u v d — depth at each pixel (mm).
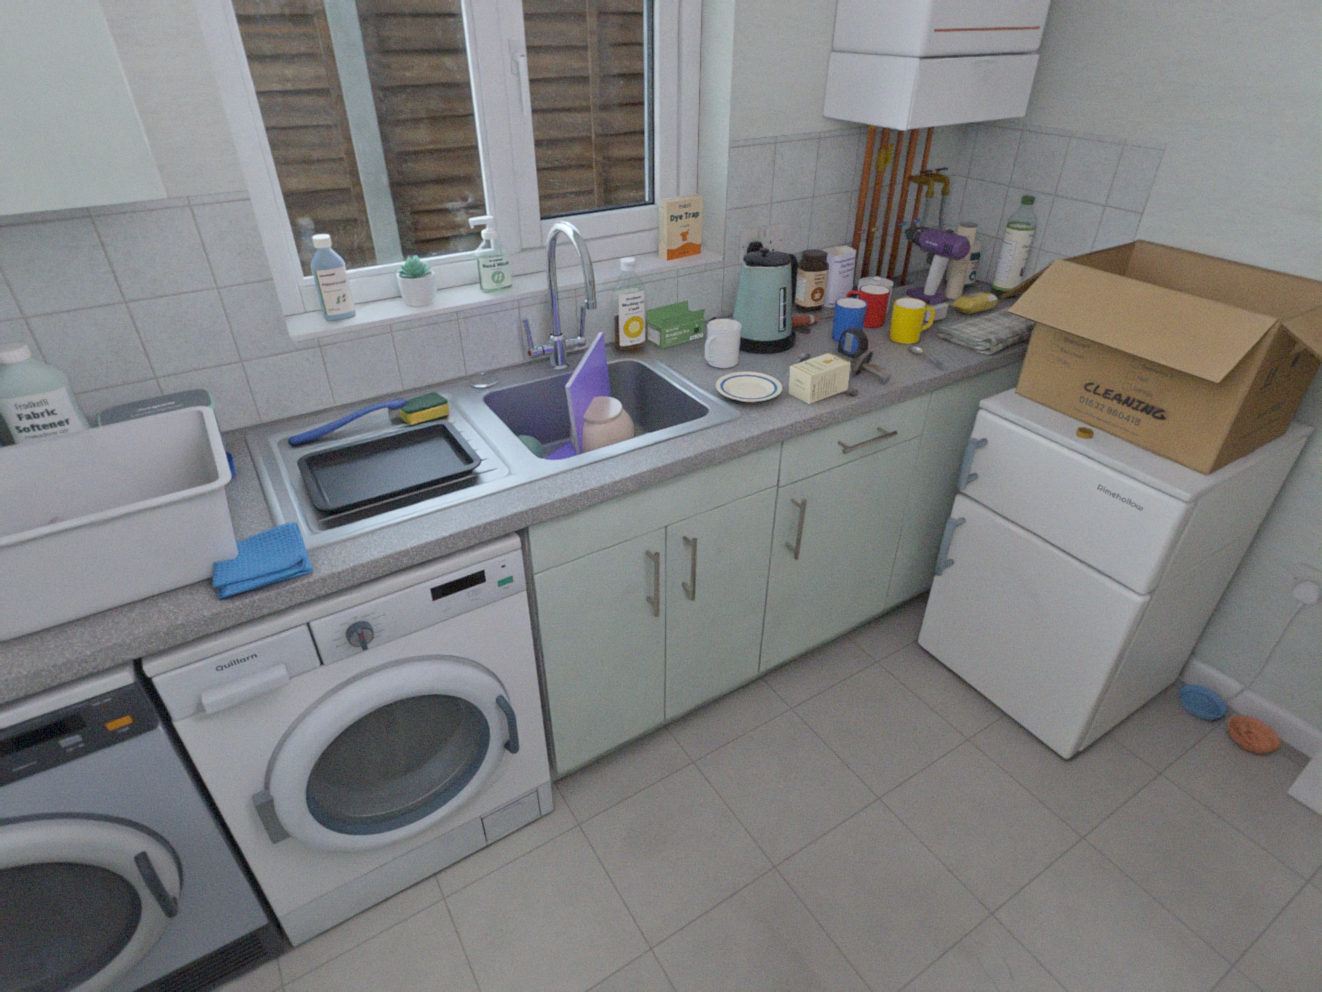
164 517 1062
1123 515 1591
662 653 1757
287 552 1184
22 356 1245
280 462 1450
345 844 1425
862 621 2368
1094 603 1711
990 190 2272
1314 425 1761
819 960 1549
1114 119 1931
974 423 2018
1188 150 1814
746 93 1836
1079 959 1552
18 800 1090
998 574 1921
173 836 1262
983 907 1640
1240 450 1558
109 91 981
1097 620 1718
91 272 1311
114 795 1168
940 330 1990
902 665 2236
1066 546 1730
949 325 2066
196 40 1246
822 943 1577
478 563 1334
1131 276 1842
